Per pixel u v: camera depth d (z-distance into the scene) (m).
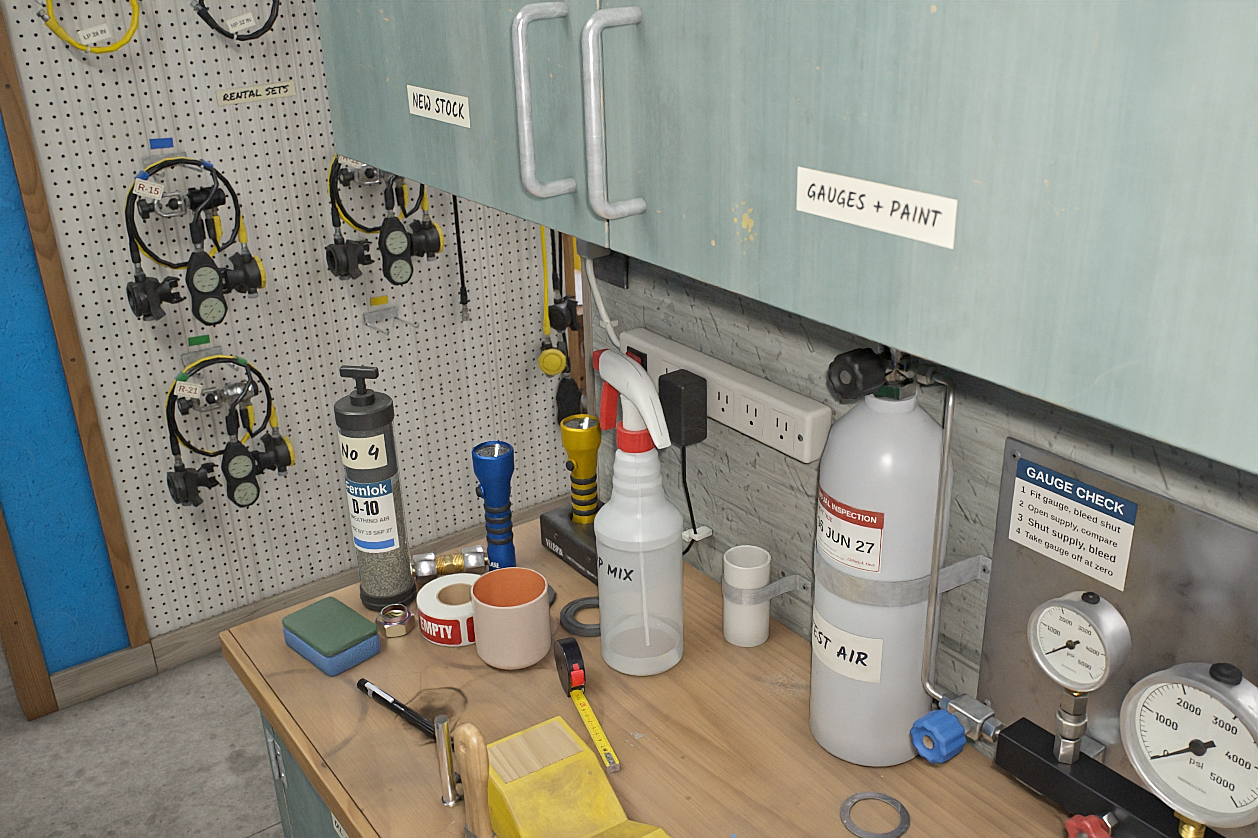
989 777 1.024
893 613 0.972
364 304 2.764
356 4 1.046
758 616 1.204
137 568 2.632
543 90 0.829
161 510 2.622
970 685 1.048
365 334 2.785
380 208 2.706
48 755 2.465
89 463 2.472
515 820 0.926
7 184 2.231
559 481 3.287
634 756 1.064
